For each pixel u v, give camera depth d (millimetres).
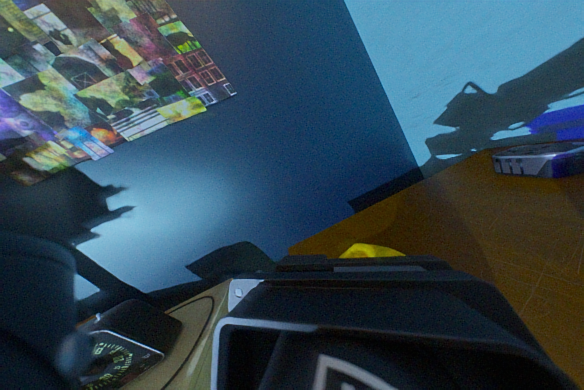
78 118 323
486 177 233
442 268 53
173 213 415
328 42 366
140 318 301
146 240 423
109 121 333
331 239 264
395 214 249
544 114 235
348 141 443
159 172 381
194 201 415
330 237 271
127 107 332
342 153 450
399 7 283
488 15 215
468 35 242
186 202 413
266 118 389
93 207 377
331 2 345
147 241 424
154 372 280
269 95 375
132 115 337
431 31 271
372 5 313
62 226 377
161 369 279
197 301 431
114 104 327
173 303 494
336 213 505
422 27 277
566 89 207
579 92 201
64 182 353
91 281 428
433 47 283
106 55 304
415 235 192
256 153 408
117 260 424
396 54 339
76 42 292
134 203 391
